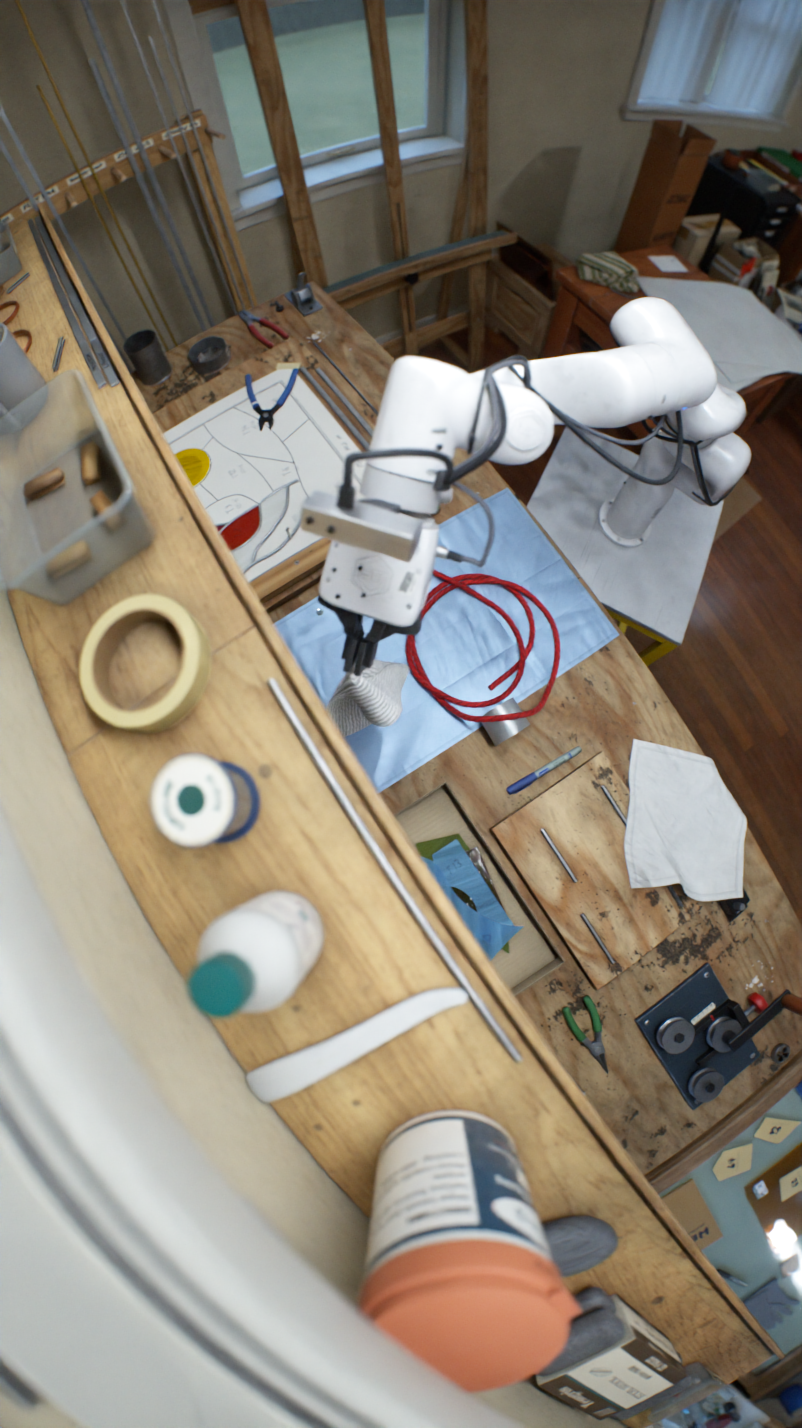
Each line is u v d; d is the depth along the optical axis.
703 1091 0.707
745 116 1.210
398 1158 0.283
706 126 1.296
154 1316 0.112
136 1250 0.119
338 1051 0.332
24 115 0.519
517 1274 0.167
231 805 0.313
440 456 0.372
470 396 0.405
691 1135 0.735
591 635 0.890
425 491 0.447
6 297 0.482
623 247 1.597
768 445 1.973
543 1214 0.312
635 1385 0.215
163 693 0.383
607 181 1.545
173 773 0.317
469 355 1.886
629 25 0.766
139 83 0.605
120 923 0.325
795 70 0.929
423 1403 0.079
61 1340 0.076
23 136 0.569
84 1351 0.078
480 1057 0.338
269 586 0.866
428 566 0.485
